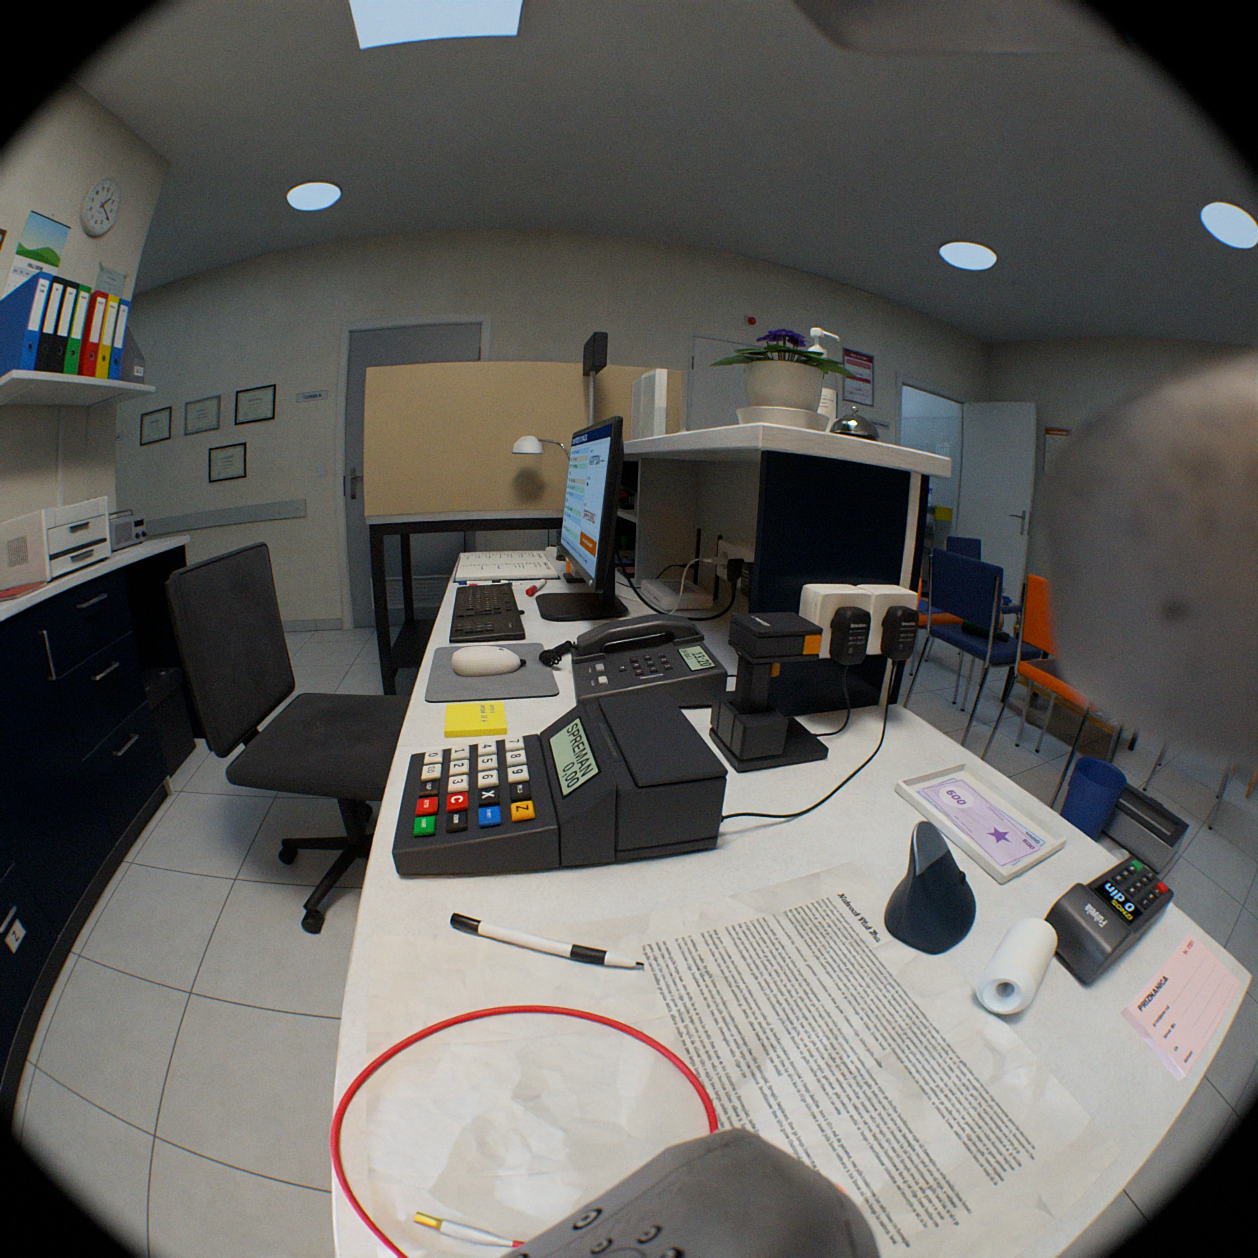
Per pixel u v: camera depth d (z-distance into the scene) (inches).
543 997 11.25
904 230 88.69
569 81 49.63
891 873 15.50
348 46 29.02
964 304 123.44
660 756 17.15
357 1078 7.75
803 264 126.09
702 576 55.49
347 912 44.77
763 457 23.33
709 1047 9.82
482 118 58.79
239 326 100.95
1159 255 41.48
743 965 12.37
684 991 11.58
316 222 86.92
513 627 39.14
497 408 75.39
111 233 32.78
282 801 60.73
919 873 12.57
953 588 78.25
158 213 51.30
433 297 113.81
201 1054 22.86
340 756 41.28
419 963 11.80
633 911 14.51
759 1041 9.87
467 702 28.04
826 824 18.51
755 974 12.02
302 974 35.68
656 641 33.33
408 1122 7.08
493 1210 5.29
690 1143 2.96
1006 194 55.80
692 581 58.38
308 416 115.49
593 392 71.01
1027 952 9.03
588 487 41.17
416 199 87.78
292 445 116.63
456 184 83.75
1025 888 13.43
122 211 32.37
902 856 16.29
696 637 32.11
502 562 65.54
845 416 27.90
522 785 17.35
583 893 15.19
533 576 58.47
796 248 115.35
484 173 80.42
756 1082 8.70
